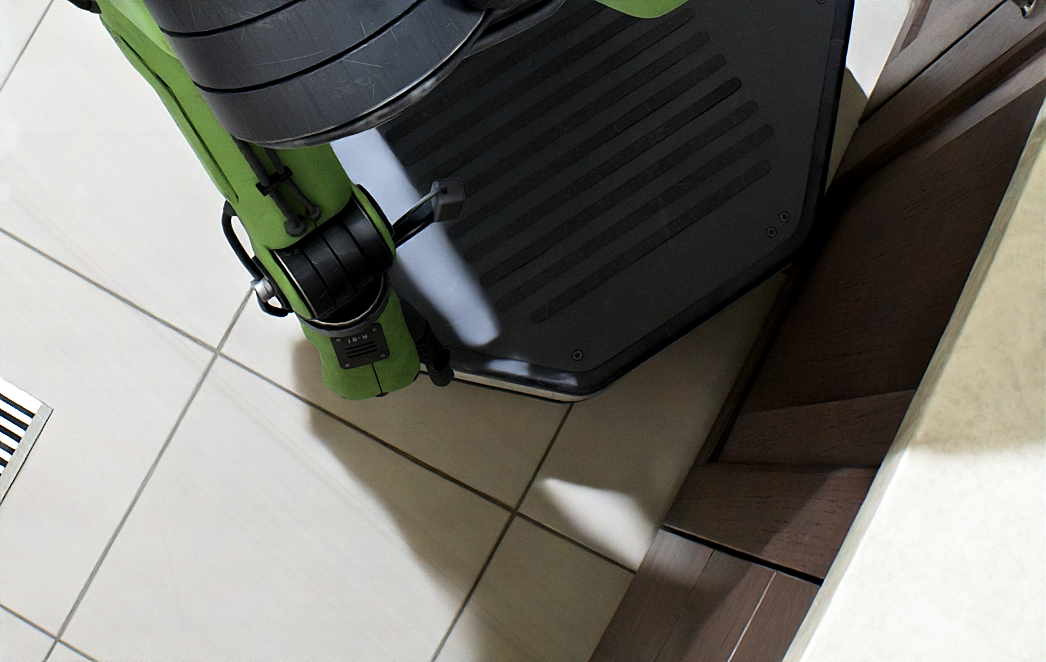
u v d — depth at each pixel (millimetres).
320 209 950
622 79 1280
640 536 1424
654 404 1454
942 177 944
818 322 1115
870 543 607
